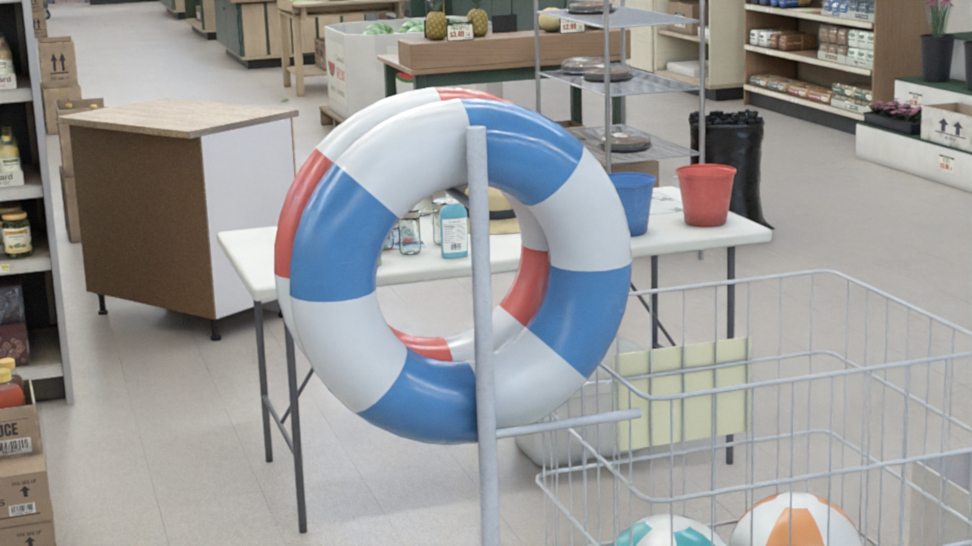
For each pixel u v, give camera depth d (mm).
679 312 6150
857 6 9765
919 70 9691
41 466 3679
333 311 2167
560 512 4276
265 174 6027
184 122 5894
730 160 7324
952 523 2860
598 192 2254
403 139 2152
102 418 5156
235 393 5361
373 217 2152
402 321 6157
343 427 4994
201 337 6034
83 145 6173
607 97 6620
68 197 7642
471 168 2148
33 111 5522
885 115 9021
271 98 12557
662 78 7104
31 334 5633
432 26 8267
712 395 2331
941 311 6041
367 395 2216
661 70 12465
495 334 2429
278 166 6079
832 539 2853
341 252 2149
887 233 7327
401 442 4844
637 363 2922
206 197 5792
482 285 2189
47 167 5083
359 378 2204
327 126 11047
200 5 17143
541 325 2318
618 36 8520
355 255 2157
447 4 18811
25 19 4951
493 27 8556
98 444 4918
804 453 4641
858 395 5127
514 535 4138
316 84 13314
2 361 3840
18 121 5514
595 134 7424
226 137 5834
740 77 11585
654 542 2794
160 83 13739
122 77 14260
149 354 5839
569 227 2261
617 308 2313
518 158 2197
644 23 6657
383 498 4414
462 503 4360
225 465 4704
